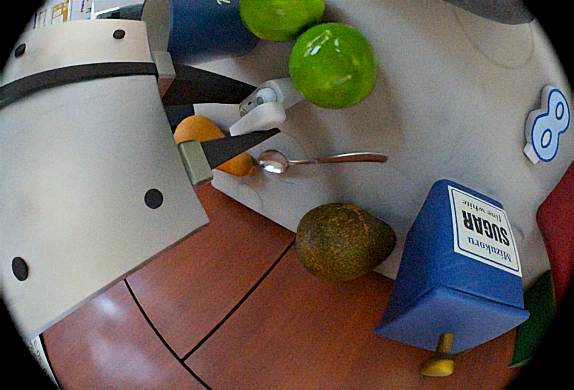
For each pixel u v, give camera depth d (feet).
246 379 0.428
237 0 0.307
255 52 0.498
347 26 0.237
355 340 0.546
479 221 0.234
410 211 0.483
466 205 0.274
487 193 0.295
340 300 0.698
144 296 0.645
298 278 0.794
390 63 0.321
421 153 0.387
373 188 0.527
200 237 0.964
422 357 0.405
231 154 0.320
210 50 0.363
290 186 0.739
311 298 0.715
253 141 0.382
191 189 0.198
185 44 0.288
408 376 0.355
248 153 0.782
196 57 0.355
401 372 0.381
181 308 0.640
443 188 0.335
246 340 0.563
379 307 0.647
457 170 0.339
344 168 0.554
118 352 0.370
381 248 0.448
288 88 0.412
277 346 0.548
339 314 0.647
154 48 0.364
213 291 0.728
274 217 0.926
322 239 0.455
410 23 0.235
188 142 0.239
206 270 0.810
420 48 0.258
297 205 0.775
